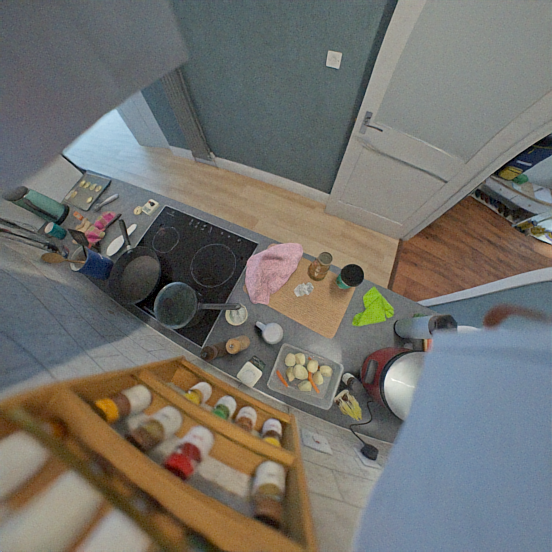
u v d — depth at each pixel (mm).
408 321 612
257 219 1899
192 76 1132
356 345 678
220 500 167
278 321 705
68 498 95
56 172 832
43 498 95
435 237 1859
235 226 833
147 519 91
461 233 1887
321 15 631
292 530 135
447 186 1068
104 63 108
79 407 133
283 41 770
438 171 1012
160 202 881
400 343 677
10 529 87
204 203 1967
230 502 170
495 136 671
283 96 1110
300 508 146
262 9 678
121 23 109
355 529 187
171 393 270
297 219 1901
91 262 637
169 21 129
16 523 88
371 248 1805
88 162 2317
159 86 1282
